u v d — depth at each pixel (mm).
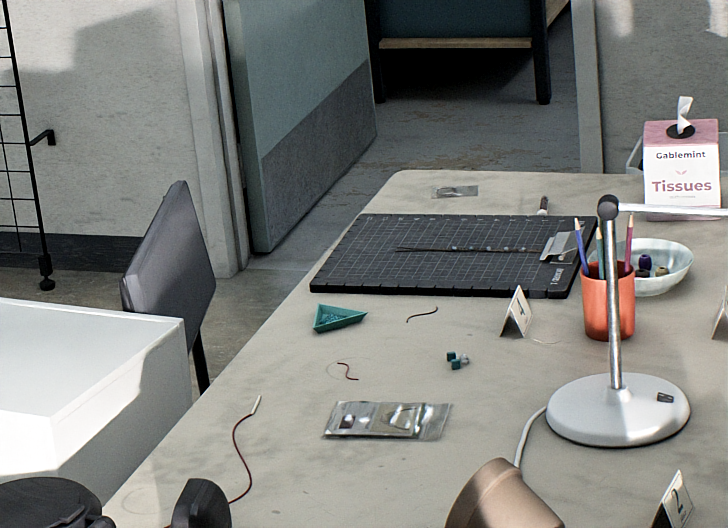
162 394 2700
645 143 2821
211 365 4378
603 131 4257
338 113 5360
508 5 5734
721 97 4101
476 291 2696
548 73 5722
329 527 2166
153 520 2244
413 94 6039
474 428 2334
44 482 1712
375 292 2763
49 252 5078
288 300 2792
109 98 4818
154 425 2688
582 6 4159
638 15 4120
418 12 5876
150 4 4664
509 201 3026
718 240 2753
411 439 2333
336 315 2699
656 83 4158
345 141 5419
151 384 2672
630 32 4142
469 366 2496
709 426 2241
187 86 4690
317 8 5192
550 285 2666
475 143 5519
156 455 2398
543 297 2658
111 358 2629
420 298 2726
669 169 2818
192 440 2422
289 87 5024
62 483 1705
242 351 2650
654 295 2611
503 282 2701
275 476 2299
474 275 2740
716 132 2821
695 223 2825
